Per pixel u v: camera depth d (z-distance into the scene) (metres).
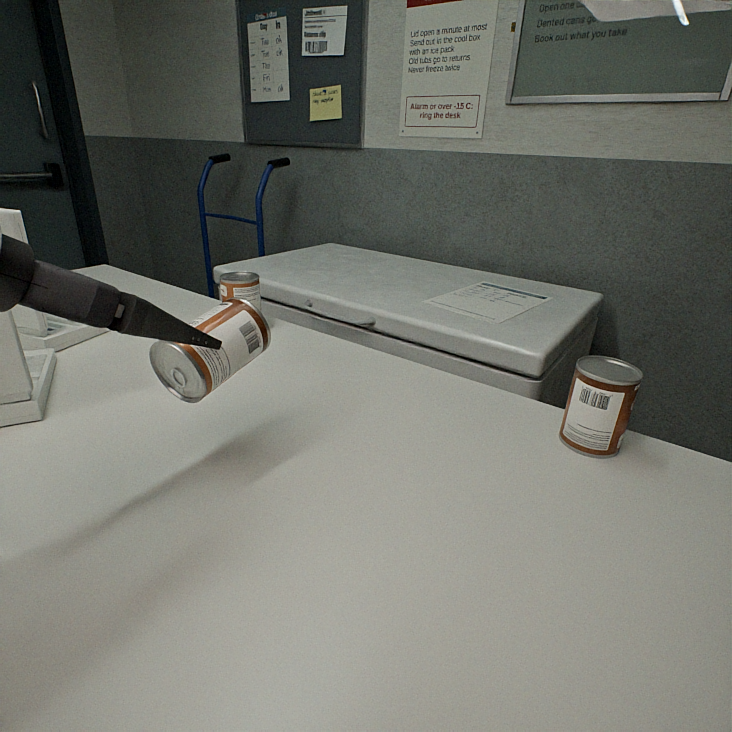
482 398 0.724
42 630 0.361
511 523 0.483
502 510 0.500
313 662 0.346
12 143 2.199
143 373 0.757
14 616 0.370
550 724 0.315
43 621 0.367
